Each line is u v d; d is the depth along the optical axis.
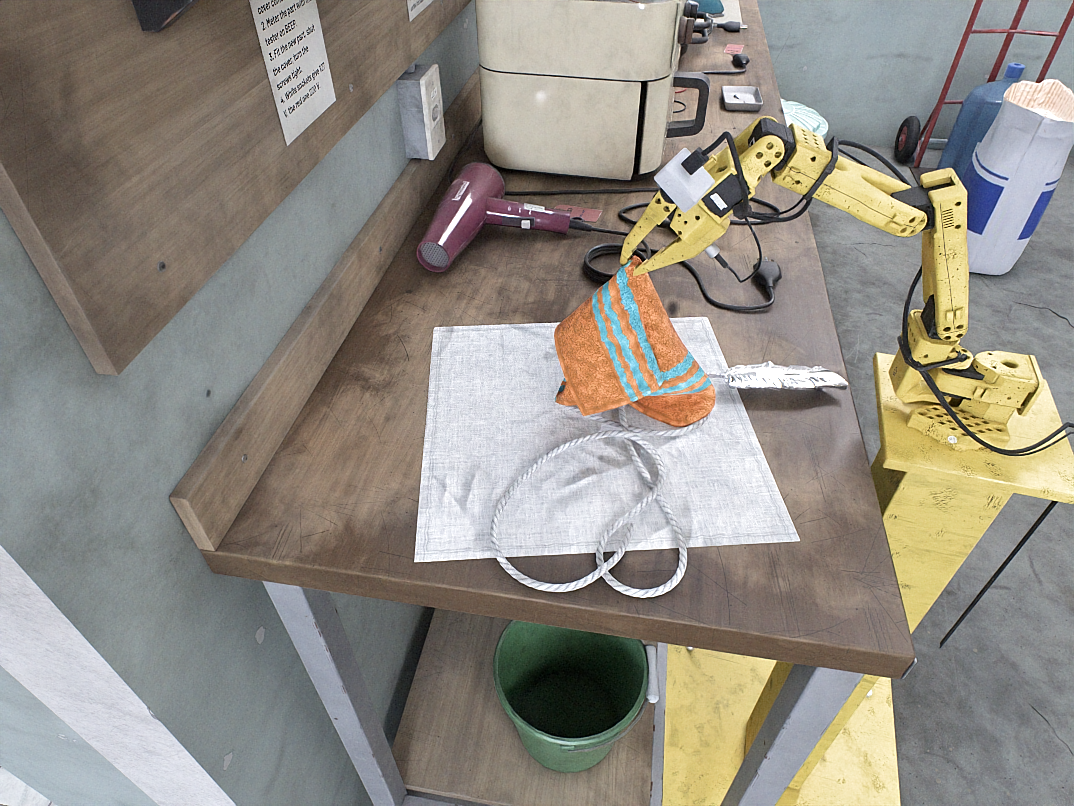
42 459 0.449
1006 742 1.339
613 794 1.126
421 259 0.949
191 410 0.597
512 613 0.608
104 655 0.525
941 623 1.525
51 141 0.408
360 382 0.796
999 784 1.285
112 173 0.457
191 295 0.552
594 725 1.202
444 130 1.081
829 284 2.511
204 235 0.560
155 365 0.546
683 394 0.744
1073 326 2.310
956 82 3.159
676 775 1.291
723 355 0.825
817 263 0.973
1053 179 2.294
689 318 0.879
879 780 1.281
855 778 1.284
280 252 0.715
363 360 0.826
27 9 0.383
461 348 0.839
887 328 2.314
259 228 0.671
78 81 0.422
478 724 1.211
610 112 1.073
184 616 0.620
